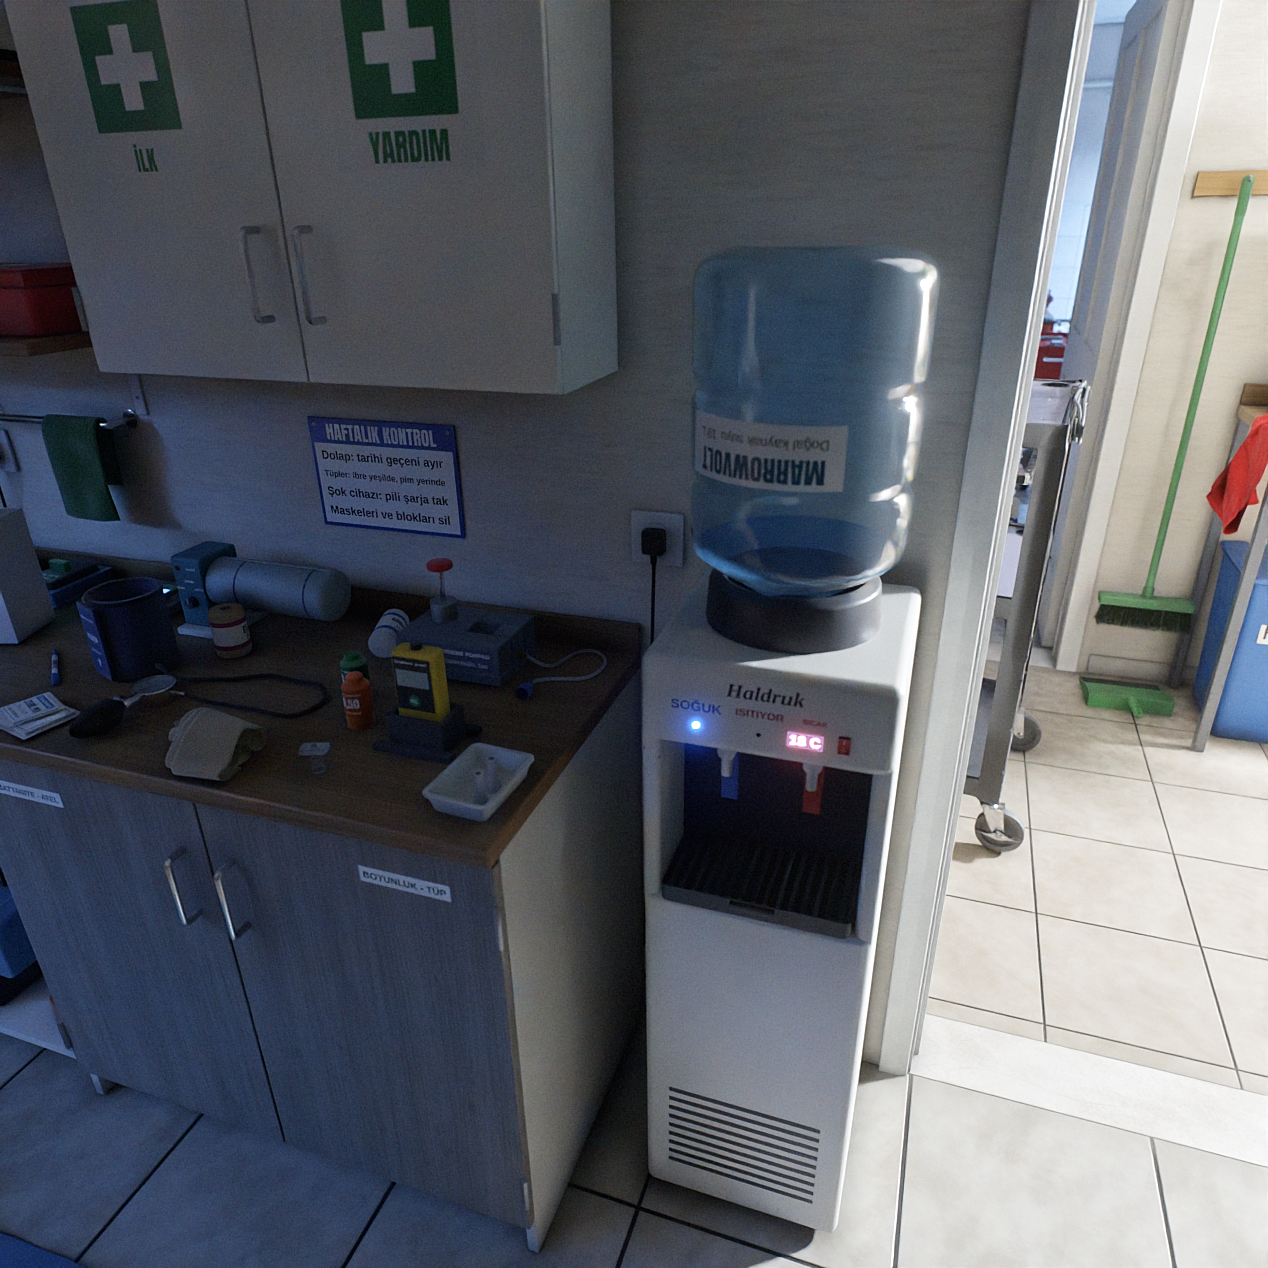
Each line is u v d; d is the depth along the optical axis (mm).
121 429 1686
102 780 1231
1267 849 2261
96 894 1373
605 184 1194
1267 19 2302
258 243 1198
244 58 1101
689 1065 1358
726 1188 1448
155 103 1164
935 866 1481
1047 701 2948
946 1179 1509
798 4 1072
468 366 1171
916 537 1283
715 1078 1351
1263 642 2568
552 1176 1428
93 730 1266
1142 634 3016
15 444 1793
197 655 1520
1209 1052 1725
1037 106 1025
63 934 1453
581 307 1171
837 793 1217
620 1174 1526
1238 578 2612
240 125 1139
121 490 1749
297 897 1213
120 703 1309
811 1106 1309
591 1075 1560
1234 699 2668
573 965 1393
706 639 1124
